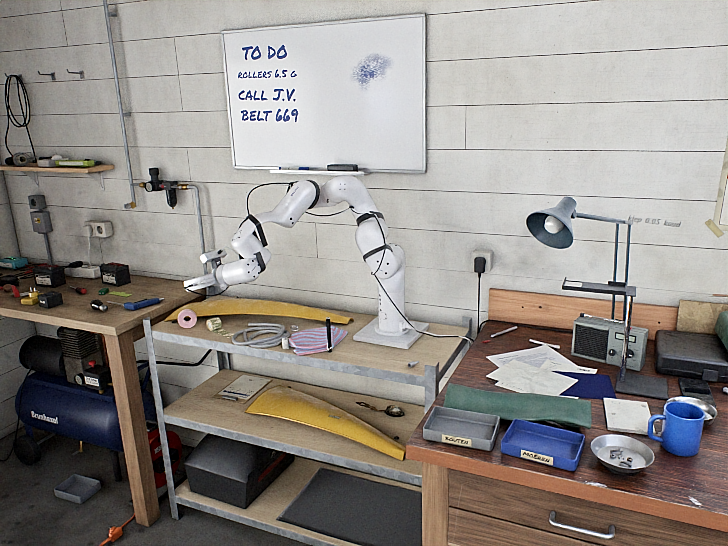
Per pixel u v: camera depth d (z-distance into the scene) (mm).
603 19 1755
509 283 2097
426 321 2273
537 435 1417
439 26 1952
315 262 2405
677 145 1767
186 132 2490
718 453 1330
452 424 1475
